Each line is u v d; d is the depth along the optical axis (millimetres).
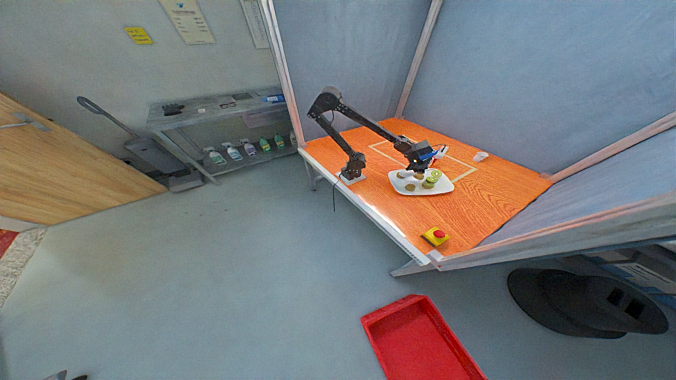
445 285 1176
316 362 920
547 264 1268
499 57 887
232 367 910
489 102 1019
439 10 967
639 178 403
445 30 998
